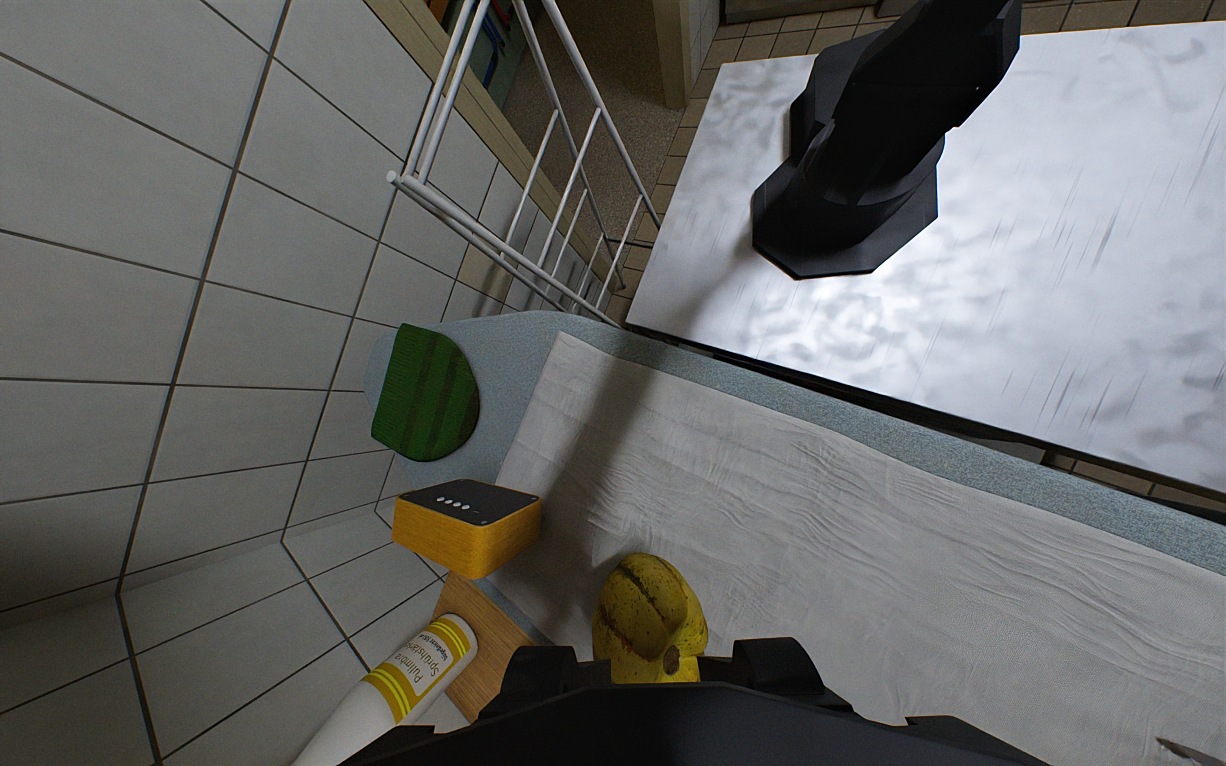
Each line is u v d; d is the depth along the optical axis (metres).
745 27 1.149
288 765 0.275
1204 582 0.146
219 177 0.299
